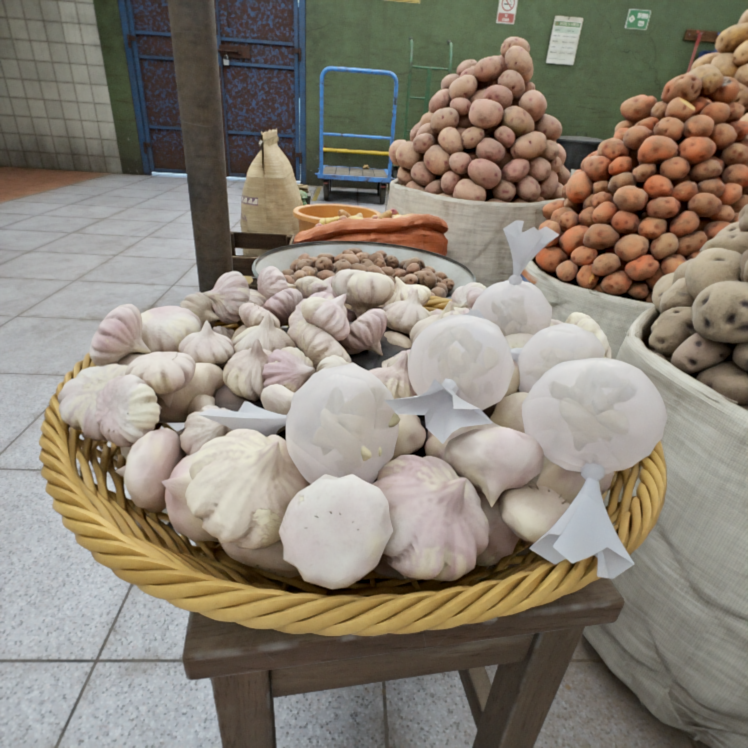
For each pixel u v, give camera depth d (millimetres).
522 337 376
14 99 4469
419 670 349
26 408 1200
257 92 4542
